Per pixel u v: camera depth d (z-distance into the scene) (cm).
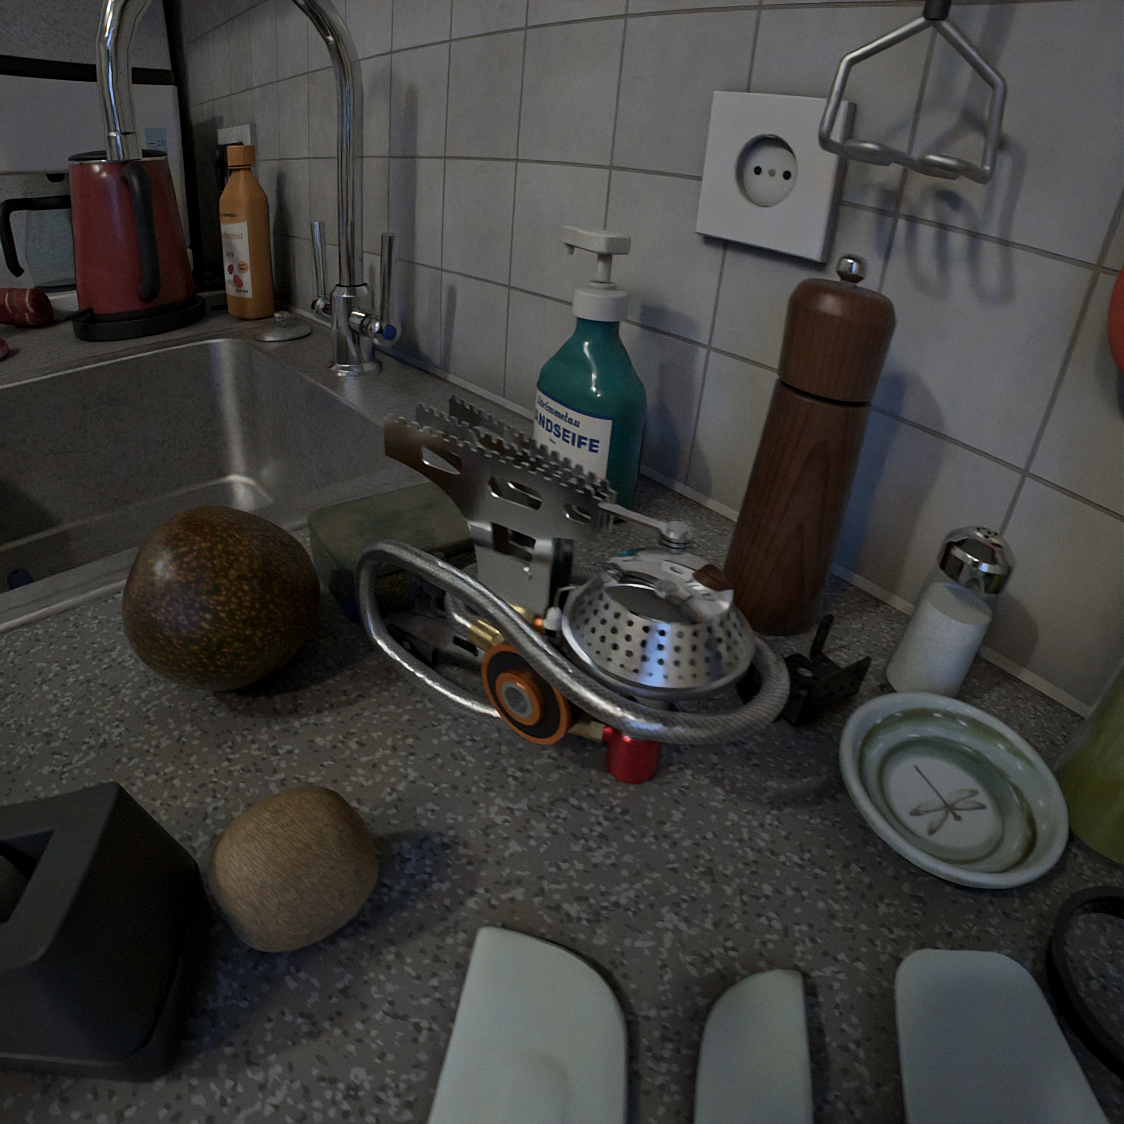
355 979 17.7
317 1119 14.3
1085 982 18.2
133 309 71.2
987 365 28.7
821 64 28.6
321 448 61.3
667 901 20.9
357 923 19.2
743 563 32.6
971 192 26.1
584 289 36.0
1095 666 28.8
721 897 21.1
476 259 53.8
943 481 32.4
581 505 21.4
